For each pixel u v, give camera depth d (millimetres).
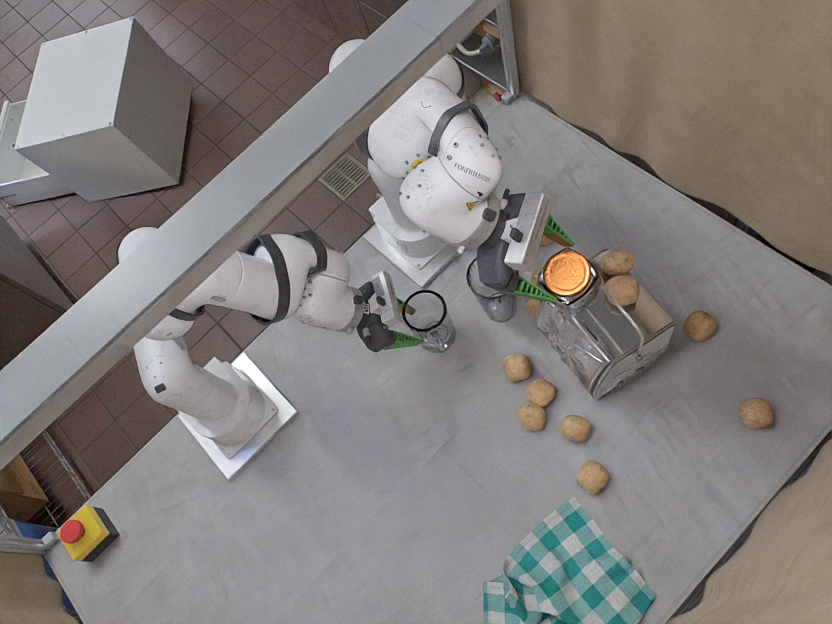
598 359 1054
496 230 818
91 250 2697
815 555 589
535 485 1152
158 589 1226
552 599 1044
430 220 769
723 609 797
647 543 1080
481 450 1196
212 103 2872
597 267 1100
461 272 1343
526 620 1044
